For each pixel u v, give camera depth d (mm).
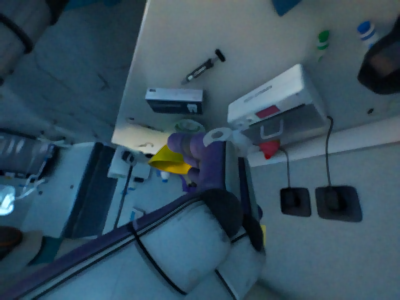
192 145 72
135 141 625
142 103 370
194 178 123
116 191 2590
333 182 389
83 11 950
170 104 314
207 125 439
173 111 338
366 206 330
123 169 1696
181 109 327
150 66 264
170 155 500
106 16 964
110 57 1248
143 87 316
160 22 197
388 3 159
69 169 3360
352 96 282
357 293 308
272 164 540
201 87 299
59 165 3576
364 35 177
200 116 398
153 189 1658
